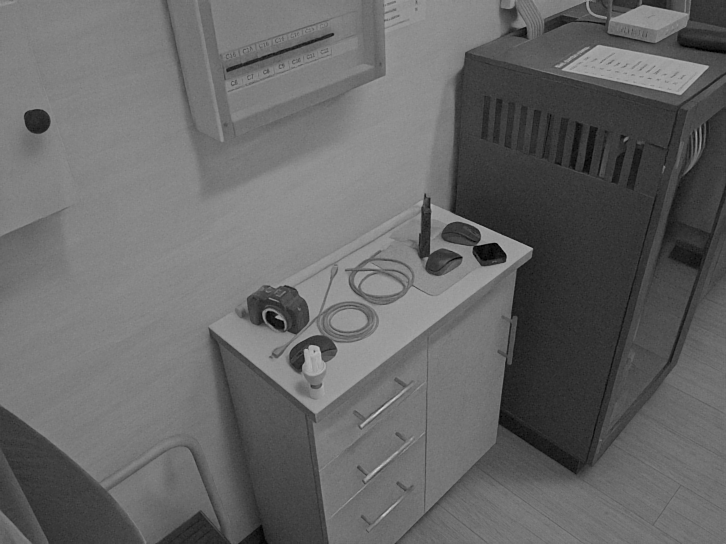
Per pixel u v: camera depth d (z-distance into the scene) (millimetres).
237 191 1311
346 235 1619
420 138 1677
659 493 1968
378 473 1539
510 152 1640
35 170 909
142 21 1033
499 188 1720
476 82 1620
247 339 1359
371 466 1498
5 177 883
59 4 932
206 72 1056
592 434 1888
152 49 1064
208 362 1451
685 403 2248
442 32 1569
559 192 1586
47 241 1068
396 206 1722
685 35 1544
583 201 1548
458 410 1731
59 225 1071
